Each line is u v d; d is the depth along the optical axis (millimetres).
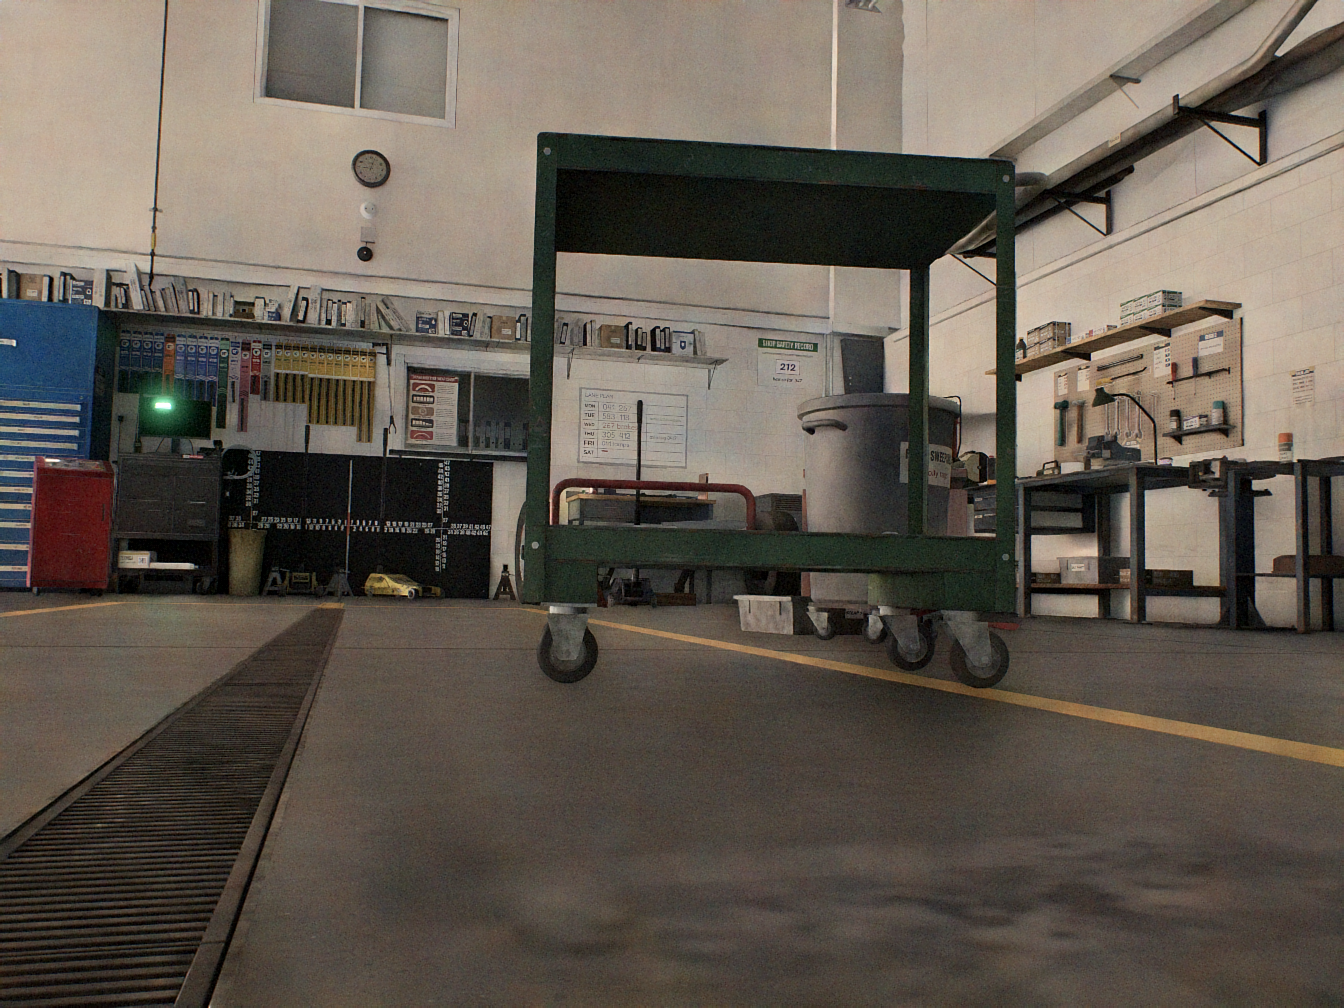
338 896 564
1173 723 1406
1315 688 2016
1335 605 5799
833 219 2023
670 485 2107
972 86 9795
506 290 10010
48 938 498
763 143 10785
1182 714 1522
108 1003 423
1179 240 7027
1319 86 6206
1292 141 6387
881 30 11096
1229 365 6551
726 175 1831
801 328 10741
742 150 1837
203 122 9395
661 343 10133
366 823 734
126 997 427
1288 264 6186
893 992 447
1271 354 6276
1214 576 6625
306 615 4654
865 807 825
